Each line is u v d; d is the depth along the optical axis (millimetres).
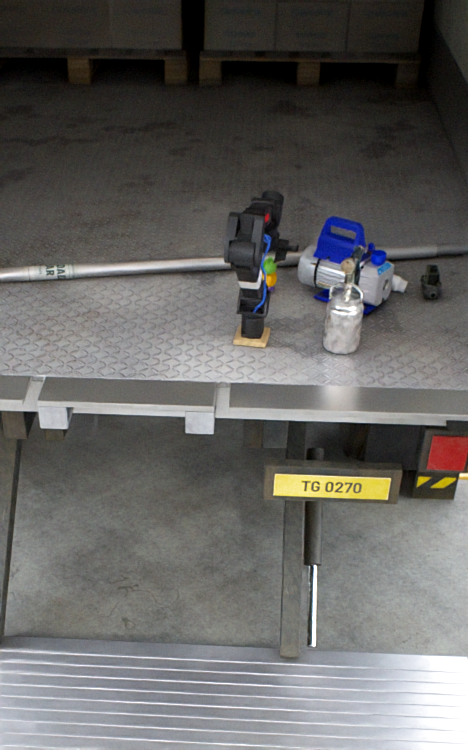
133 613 3219
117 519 3598
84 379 2461
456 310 2743
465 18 3667
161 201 3367
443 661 2955
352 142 3831
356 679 2901
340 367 2503
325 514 3617
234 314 2727
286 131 3934
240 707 2817
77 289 2849
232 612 3222
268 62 4724
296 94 4321
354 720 2782
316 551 3066
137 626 3173
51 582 3336
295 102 4231
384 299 2733
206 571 3377
